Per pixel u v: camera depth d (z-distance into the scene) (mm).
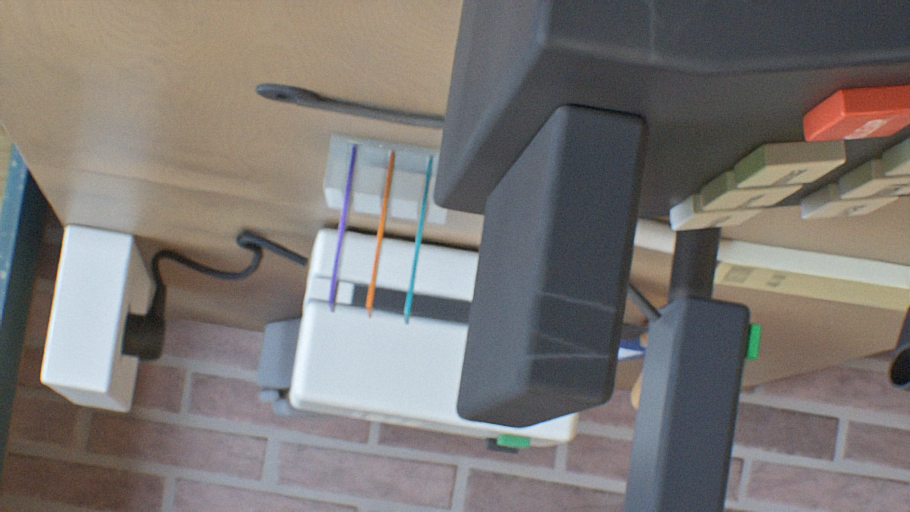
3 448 2511
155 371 2591
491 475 2612
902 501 2649
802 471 2643
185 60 1079
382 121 1161
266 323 2471
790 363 2049
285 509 2587
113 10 991
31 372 2579
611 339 607
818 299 1585
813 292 1448
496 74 644
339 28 960
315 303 1566
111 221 1764
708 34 557
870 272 1367
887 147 717
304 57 1031
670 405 1057
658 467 1054
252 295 2182
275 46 1016
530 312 607
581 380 605
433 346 1567
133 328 1878
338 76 1062
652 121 623
